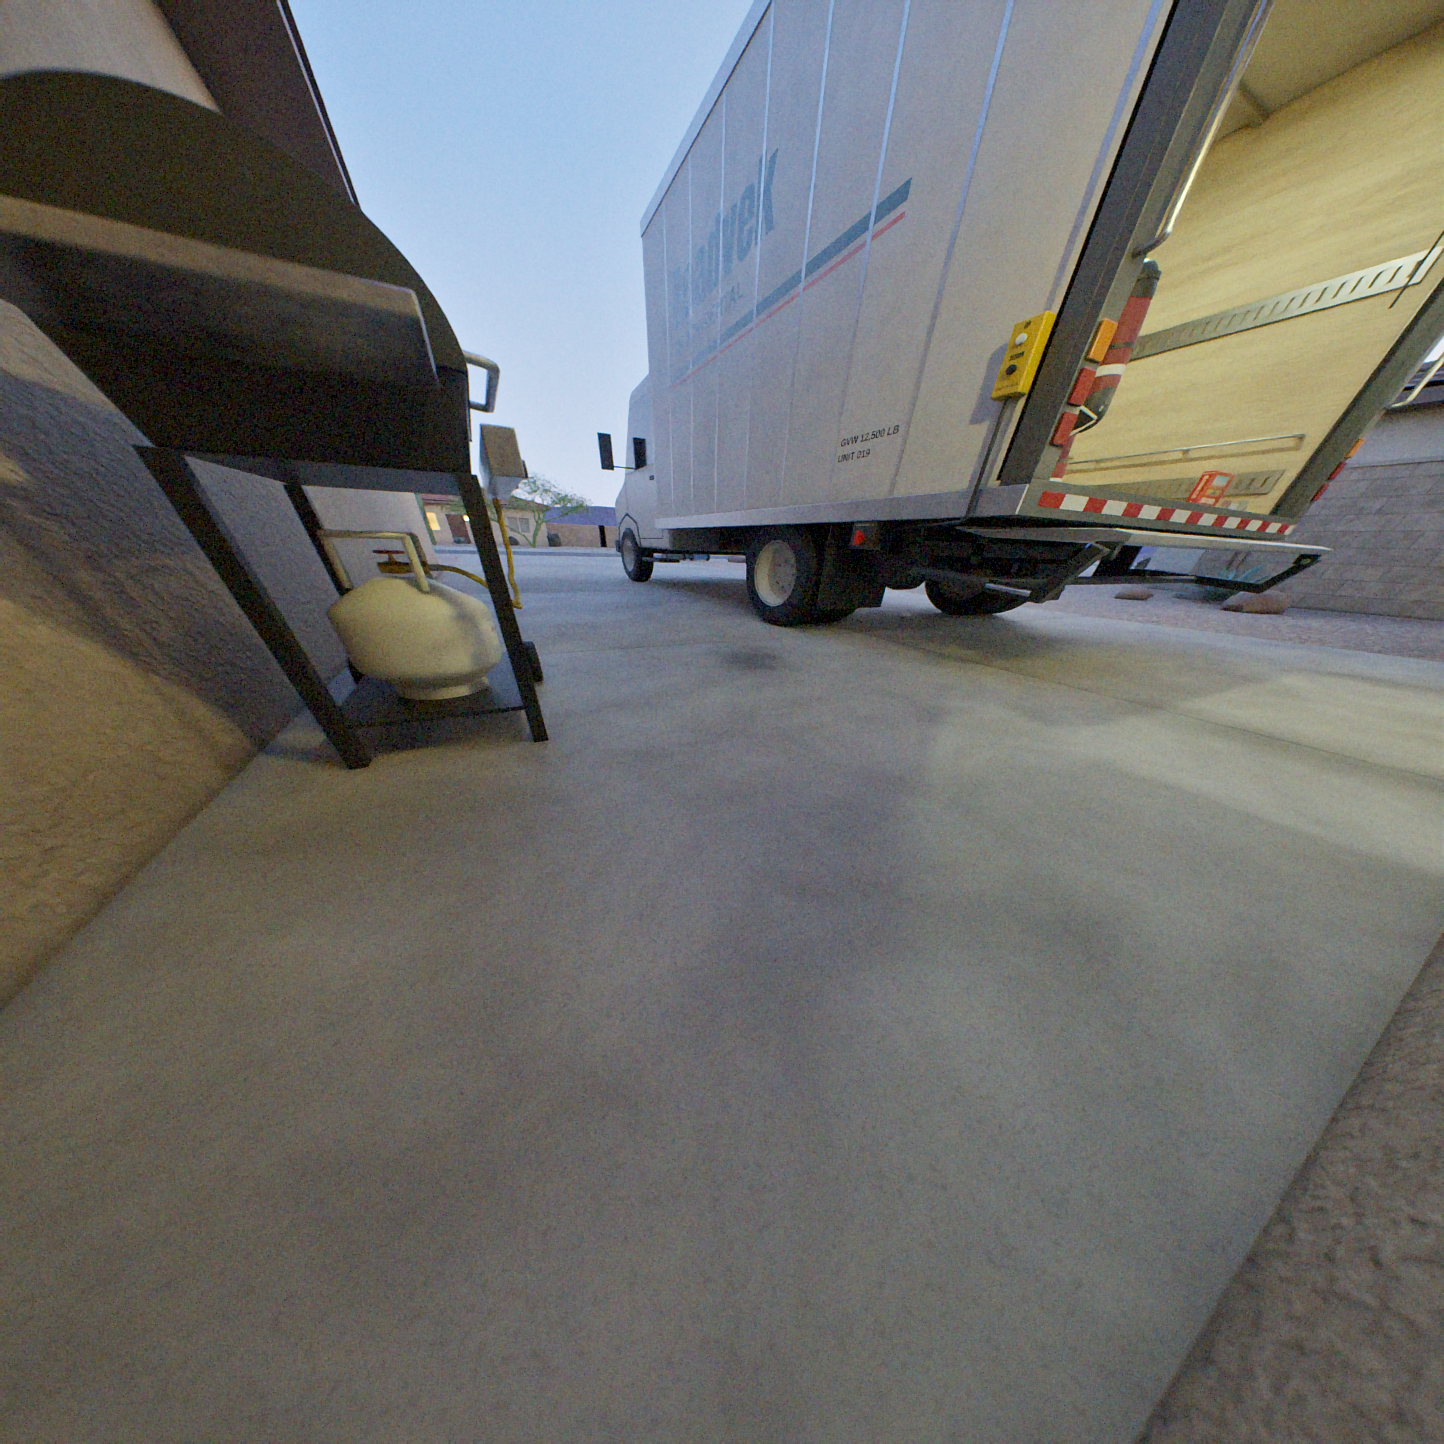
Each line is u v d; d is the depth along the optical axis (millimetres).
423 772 907
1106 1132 376
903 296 1440
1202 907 624
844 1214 325
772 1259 303
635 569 5162
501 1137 360
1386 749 1186
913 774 967
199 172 464
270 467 726
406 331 447
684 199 2340
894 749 1086
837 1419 248
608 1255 302
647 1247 306
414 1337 269
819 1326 278
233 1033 427
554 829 743
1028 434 1230
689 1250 306
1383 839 793
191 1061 404
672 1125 371
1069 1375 264
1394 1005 493
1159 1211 331
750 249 2002
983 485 1370
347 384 603
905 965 521
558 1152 352
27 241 324
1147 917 603
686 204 2336
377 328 443
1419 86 1665
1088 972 520
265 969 491
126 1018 437
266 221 497
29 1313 273
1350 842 782
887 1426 247
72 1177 330
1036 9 1002
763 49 1669
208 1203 319
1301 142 1903
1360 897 653
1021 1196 337
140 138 440
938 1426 247
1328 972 531
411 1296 283
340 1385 253
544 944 532
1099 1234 319
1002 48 1070
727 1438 242
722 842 725
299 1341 266
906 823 793
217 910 564
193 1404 246
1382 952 561
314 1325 272
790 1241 311
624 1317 278
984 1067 420
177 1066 400
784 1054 426
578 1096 388
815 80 1517
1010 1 1036
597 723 1180
